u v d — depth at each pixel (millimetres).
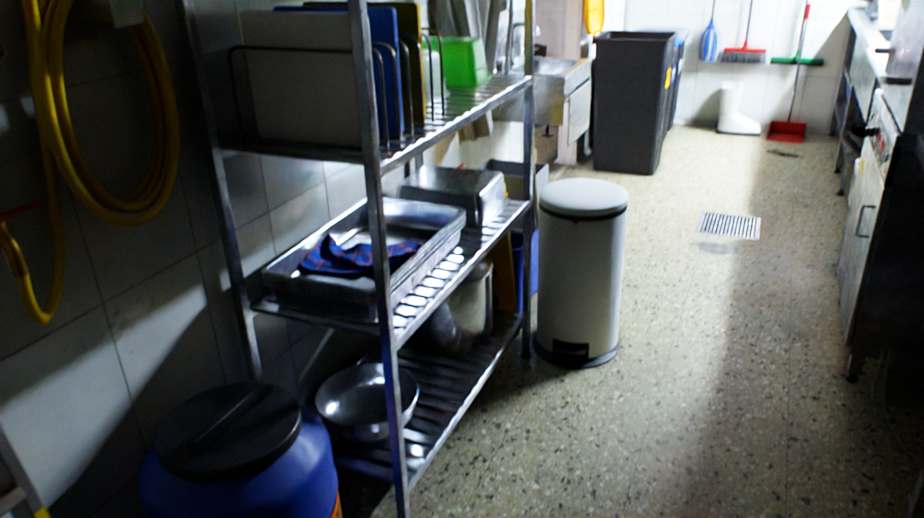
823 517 1822
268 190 1720
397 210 2013
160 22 1347
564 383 2386
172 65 1389
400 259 1676
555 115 2836
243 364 1730
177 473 1253
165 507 1249
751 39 4984
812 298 2868
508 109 2907
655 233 3511
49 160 1153
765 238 3418
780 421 2174
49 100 1039
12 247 1051
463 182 2130
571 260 2333
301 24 1377
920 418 2167
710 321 2727
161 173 1330
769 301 2856
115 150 1296
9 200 1125
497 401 2307
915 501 1527
